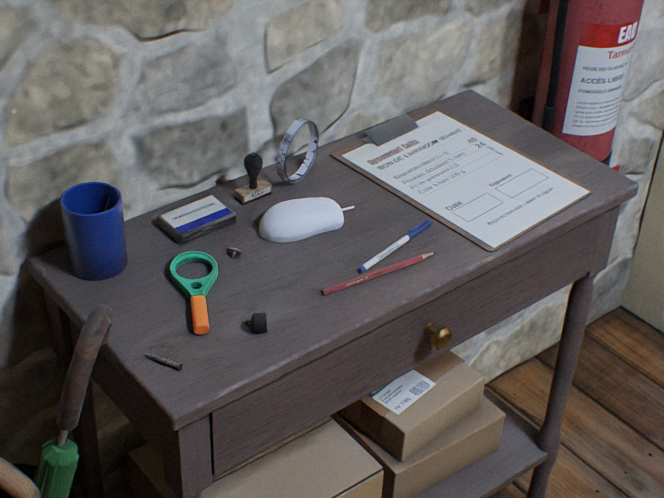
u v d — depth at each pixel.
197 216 1.463
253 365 1.258
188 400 1.209
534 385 2.377
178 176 1.512
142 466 1.625
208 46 1.438
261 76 1.522
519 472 1.883
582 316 1.734
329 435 1.689
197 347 1.279
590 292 1.711
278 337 1.298
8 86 1.278
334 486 1.608
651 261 2.484
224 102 1.505
